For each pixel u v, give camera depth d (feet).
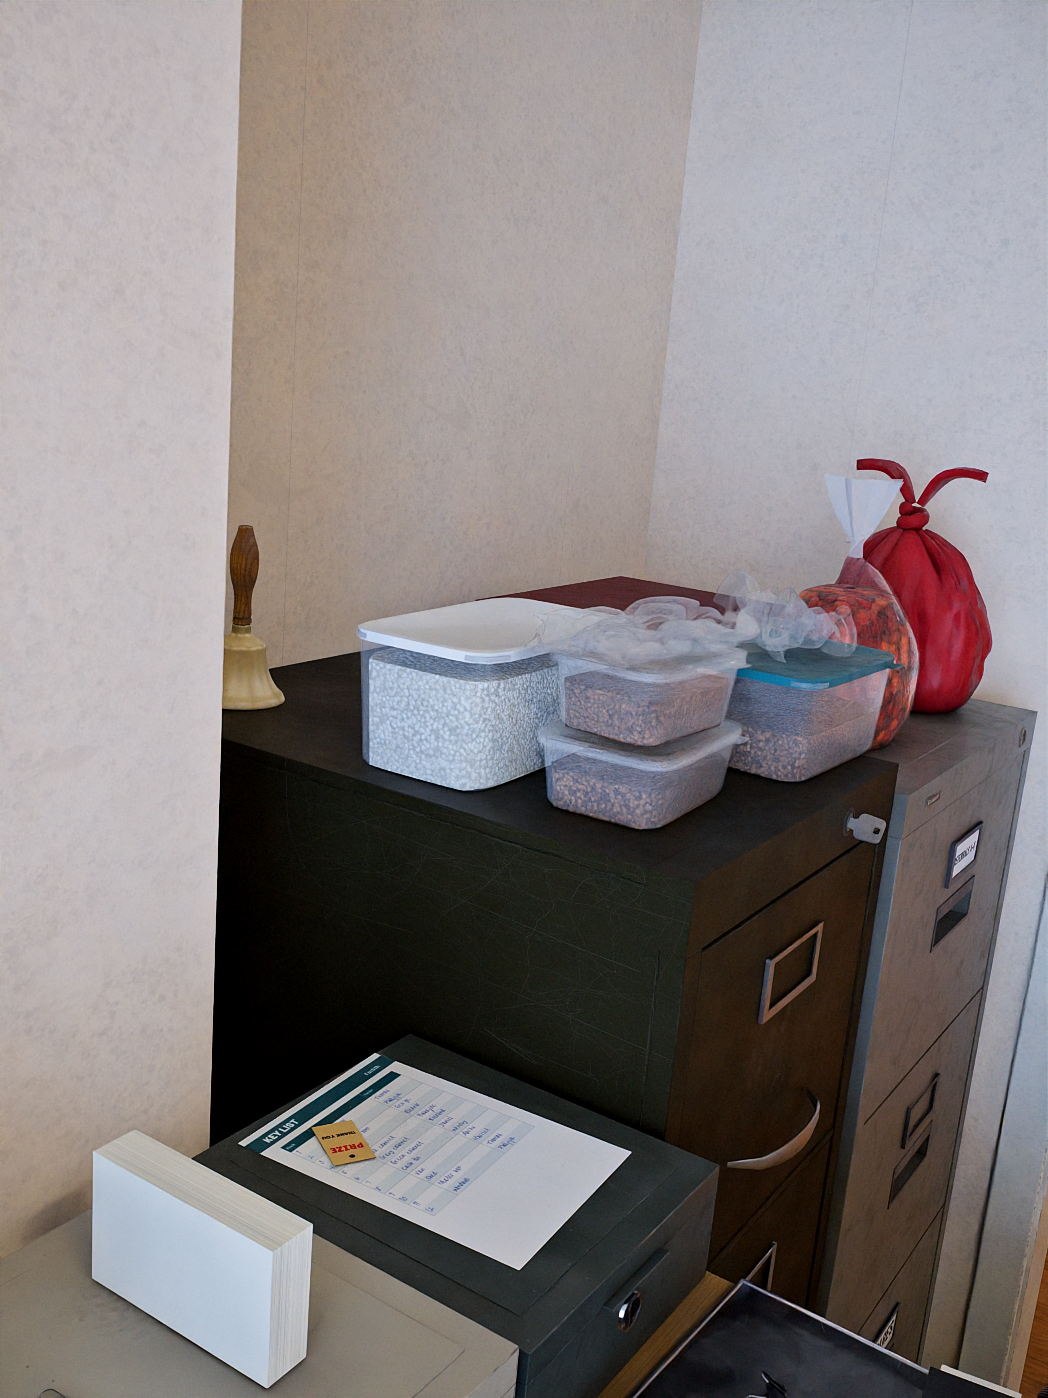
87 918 2.654
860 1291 4.774
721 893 3.041
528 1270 2.534
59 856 2.565
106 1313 2.285
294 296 4.334
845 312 5.895
